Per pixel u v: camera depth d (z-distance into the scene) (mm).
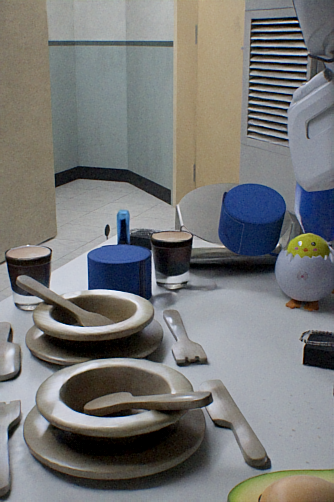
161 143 4555
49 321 637
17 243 3433
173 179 4411
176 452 474
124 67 5001
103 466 458
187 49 4172
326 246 752
